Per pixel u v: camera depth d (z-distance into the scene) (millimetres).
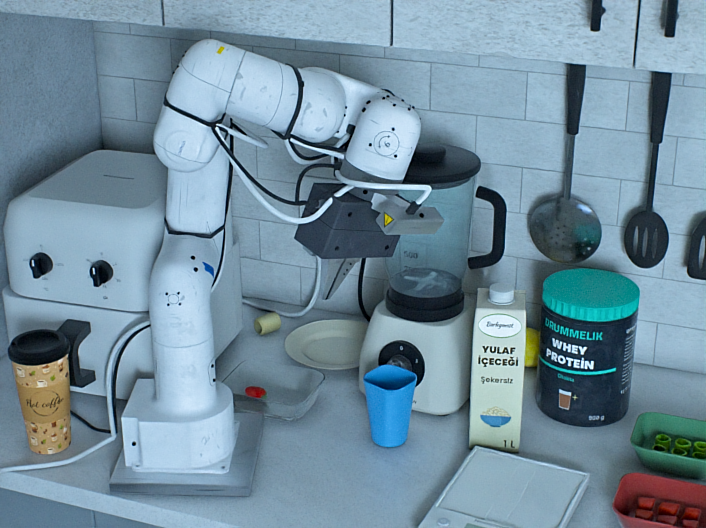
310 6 1551
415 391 1771
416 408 1781
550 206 1883
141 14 1646
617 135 1802
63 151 2041
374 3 1518
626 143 1802
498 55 1485
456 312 1771
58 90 2003
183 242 1608
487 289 1666
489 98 1853
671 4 1347
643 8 1401
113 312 1724
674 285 1858
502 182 1897
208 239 1642
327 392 1849
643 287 1877
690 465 1615
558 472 1620
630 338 1721
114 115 2115
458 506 1551
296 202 1440
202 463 1624
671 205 1812
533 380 1880
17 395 1844
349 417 1782
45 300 1756
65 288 1733
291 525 1543
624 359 1726
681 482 1558
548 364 1750
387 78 1902
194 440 1607
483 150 1889
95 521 1665
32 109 1944
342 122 1474
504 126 1862
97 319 1737
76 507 1660
